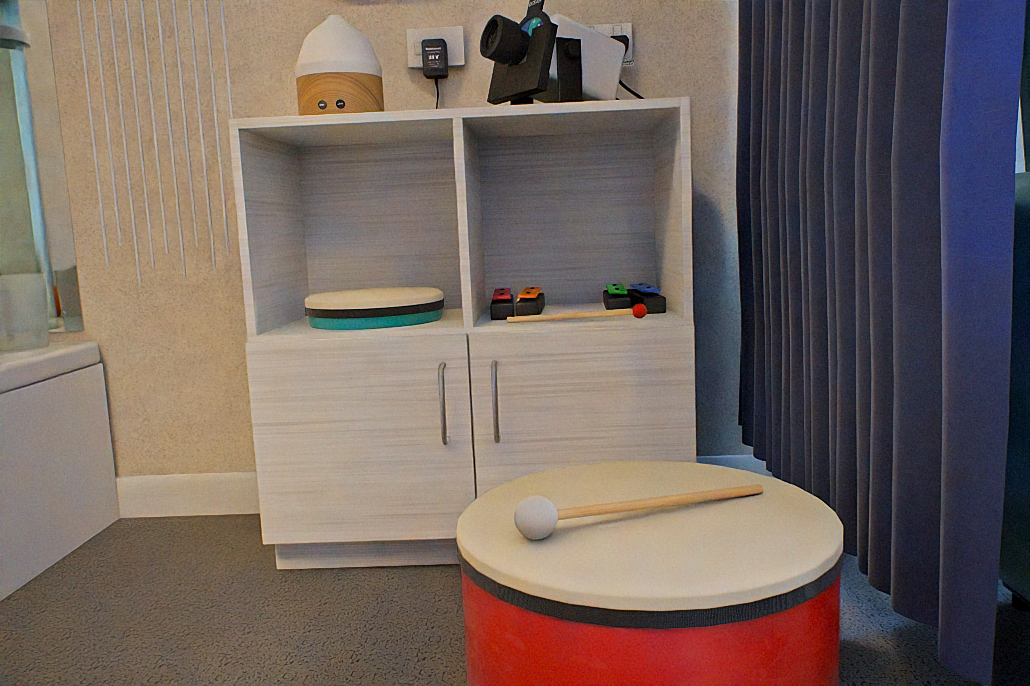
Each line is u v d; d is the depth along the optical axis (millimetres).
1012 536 1036
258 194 1494
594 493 984
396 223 1763
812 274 1193
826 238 1125
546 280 1771
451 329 1444
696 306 1805
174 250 1820
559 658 761
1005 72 725
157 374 1860
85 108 1782
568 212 1750
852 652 1178
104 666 1231
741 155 1598
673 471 1055
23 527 1543
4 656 1274
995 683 1086
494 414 1397
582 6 1725
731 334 1811
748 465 1832
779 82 1357
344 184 1755
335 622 1337
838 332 1101
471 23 1736
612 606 729
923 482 903
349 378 1441
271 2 1741
